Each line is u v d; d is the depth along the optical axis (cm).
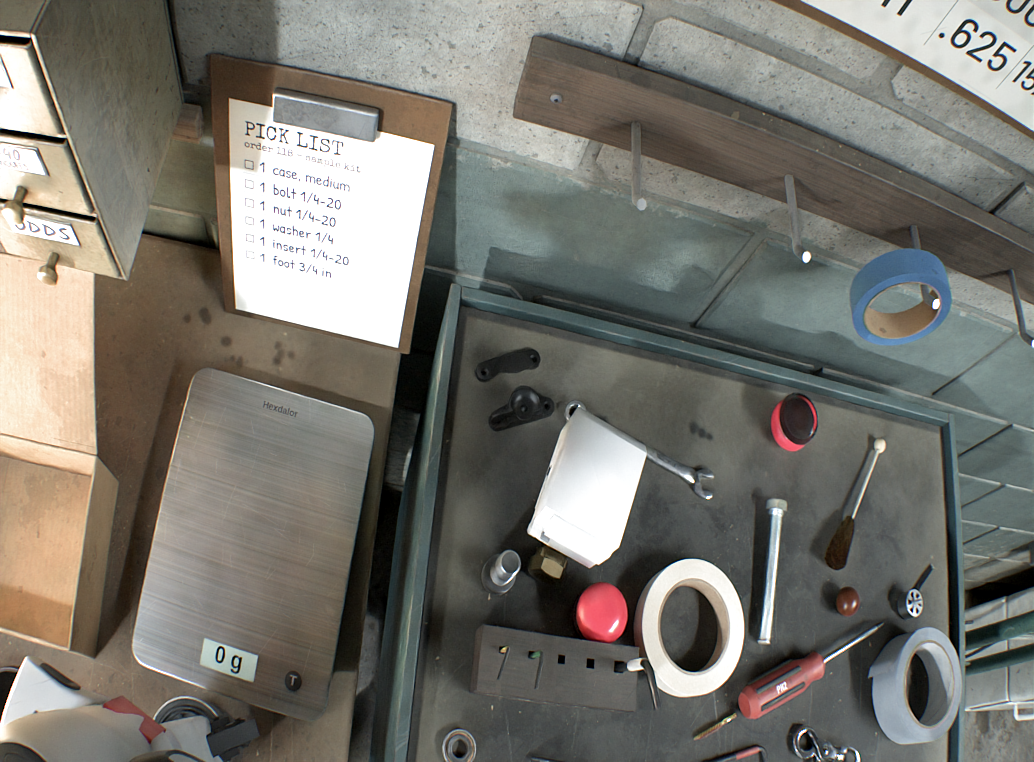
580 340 81.7
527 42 58.8
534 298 92.6
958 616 80.3
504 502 74.4
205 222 86.5
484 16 57.0
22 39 43.0
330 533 78.6
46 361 65.9
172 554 74.0
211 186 79.5
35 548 72.3
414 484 95.0
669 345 82.4
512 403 75.8
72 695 38.4
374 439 83.0
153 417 80.6
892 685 72.8
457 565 71.5
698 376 83.5
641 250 80.9
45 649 69.6
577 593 73.1
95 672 70.4
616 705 66.3
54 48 38.8
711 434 81.6
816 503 81.9
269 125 67.1
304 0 56.8
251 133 67.8
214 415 79.6
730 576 77.0
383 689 107.0
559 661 68.4
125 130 53.6
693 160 63.7
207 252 88.1
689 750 70.3
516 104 61.2
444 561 71.4
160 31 56.4
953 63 50.4
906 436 87.8
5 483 73.4
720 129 60.0
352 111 64.9
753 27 53.9
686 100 58.2
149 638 70.7
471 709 67.5
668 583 72.7
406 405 124.7
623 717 70.2
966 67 50.3
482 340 79.2
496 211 78.4
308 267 80.2
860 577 80.3
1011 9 44.5
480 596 71.1
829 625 77.6
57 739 27.9
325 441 81.5
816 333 89.7
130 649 72.2
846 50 53.7
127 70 51.4
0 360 65.1
